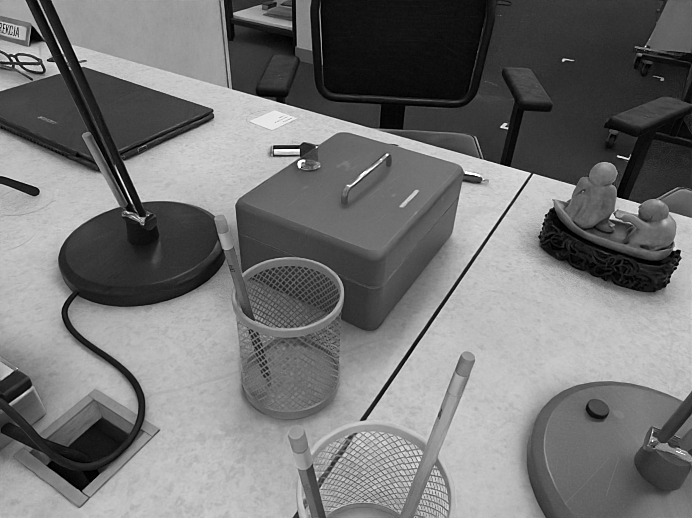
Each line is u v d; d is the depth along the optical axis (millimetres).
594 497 363
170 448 402
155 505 367
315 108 2796
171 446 403
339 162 576
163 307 520
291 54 3476
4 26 1136
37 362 461
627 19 4530
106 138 477
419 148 811
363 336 500
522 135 2628
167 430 414
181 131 815
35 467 384
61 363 462
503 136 2611
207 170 735
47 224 621
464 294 552
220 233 338
